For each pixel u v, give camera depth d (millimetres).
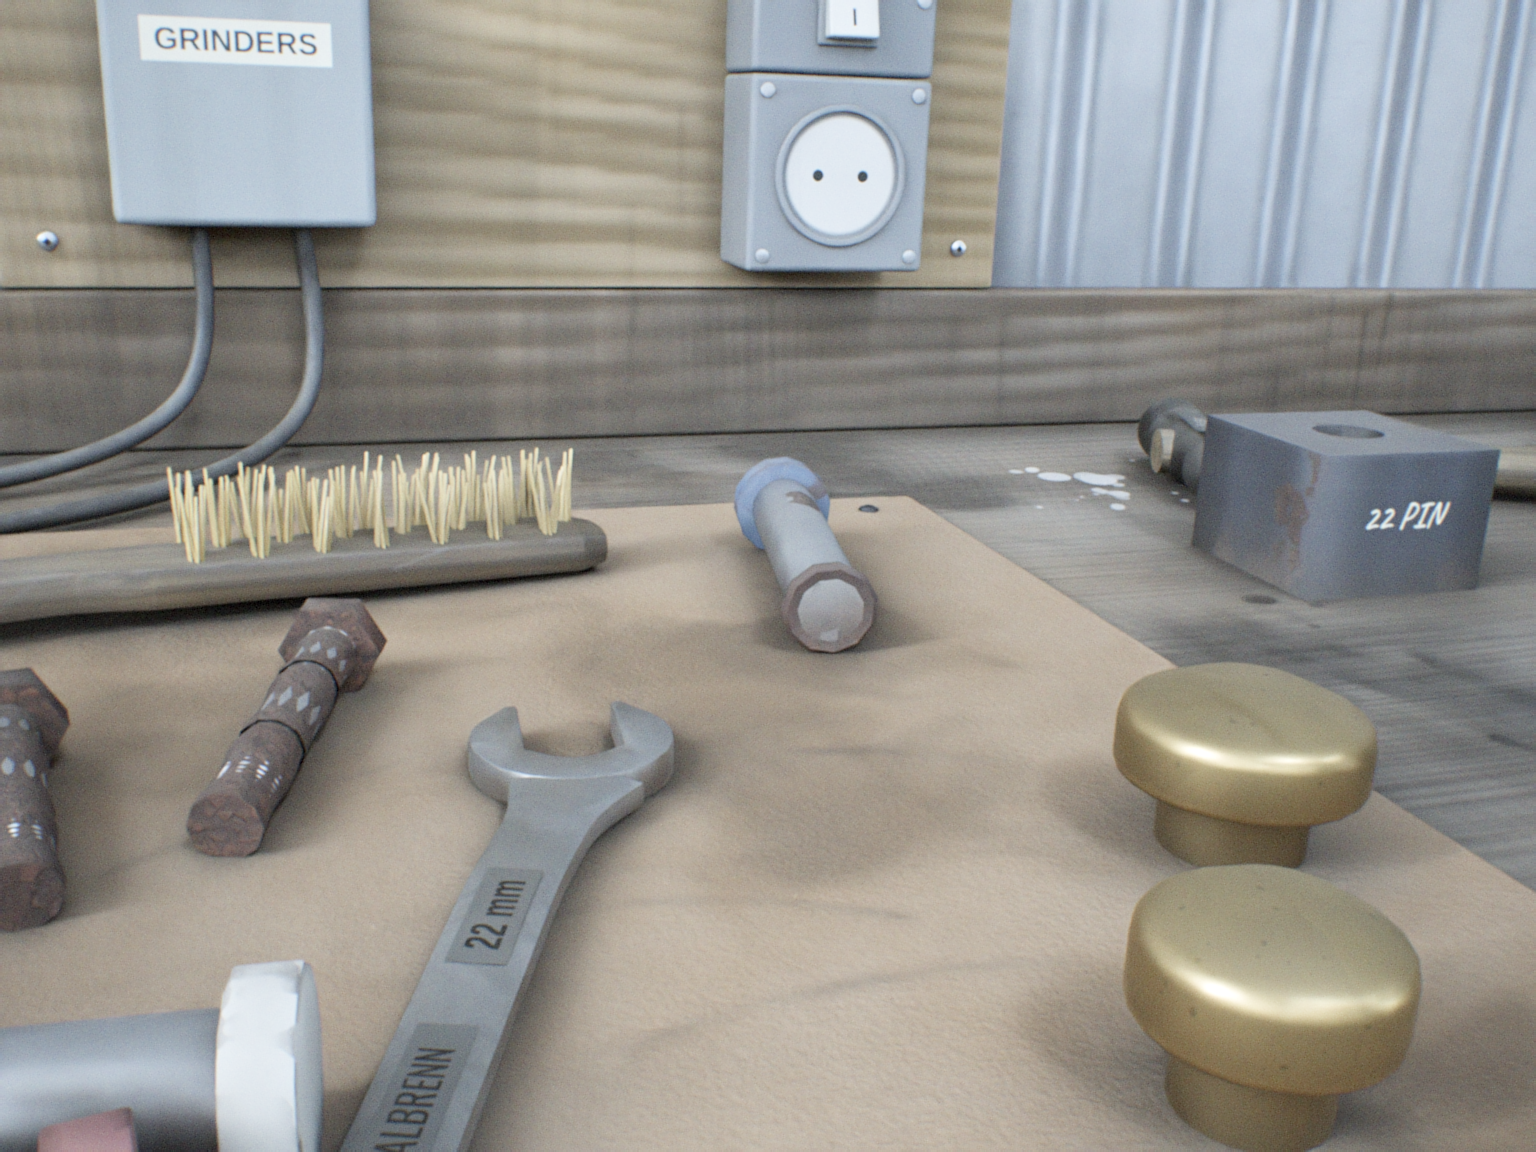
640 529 550
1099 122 890
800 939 281
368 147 607
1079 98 879
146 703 378
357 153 606
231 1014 198
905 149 673
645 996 262
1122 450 733
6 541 508
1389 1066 217
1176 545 570
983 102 725
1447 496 513
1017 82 858
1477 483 516
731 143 679
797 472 517
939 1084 241
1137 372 792
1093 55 877
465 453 677
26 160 612
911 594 487
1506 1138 232
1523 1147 230
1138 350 788
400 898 291
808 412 743
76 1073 196
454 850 310
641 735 348
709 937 281
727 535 547
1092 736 380
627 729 351
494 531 475
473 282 679
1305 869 315
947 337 754
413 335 676
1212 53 899
